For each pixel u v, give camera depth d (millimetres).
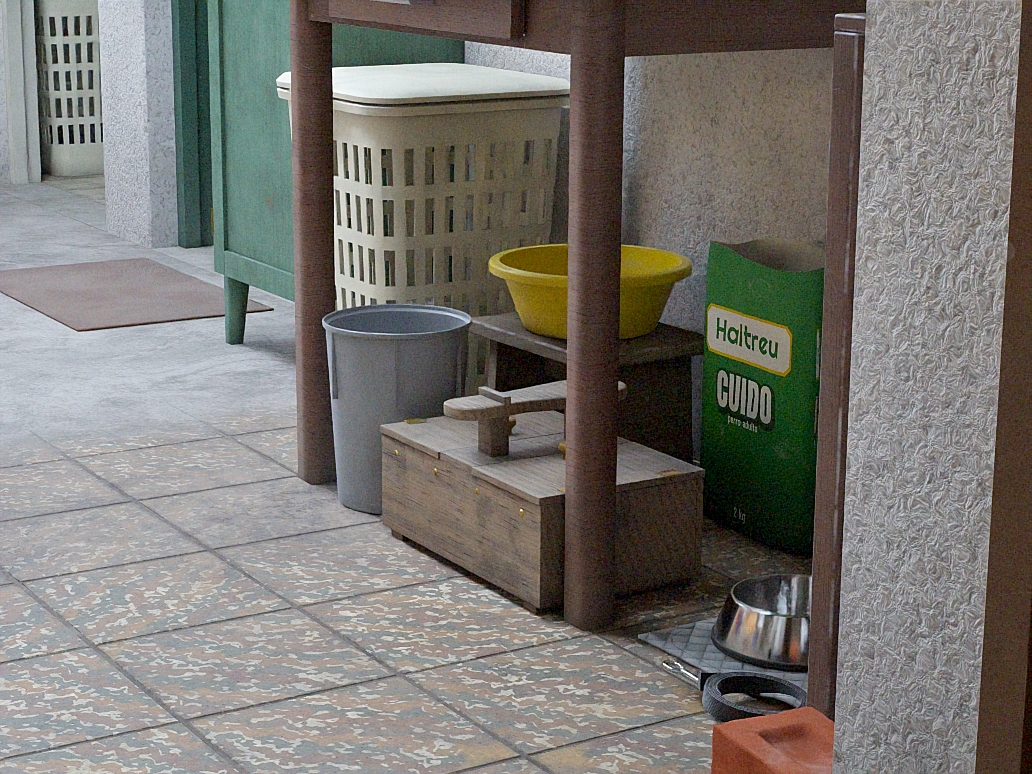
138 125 4788
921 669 1445
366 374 2780
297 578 2575
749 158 2913
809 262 2738
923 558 1430
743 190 2933
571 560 2405
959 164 1356
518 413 2564
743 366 2709
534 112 3163
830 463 1841
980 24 1325
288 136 3511
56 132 5916
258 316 4091
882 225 1426
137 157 4815
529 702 2194
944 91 1360
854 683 1508
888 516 1455
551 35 2323
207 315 4073
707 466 2806
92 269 4536
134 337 3899
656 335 2901
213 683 2239
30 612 2449
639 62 3107
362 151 3086
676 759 2055
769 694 2183
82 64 5892
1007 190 1323
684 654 2318
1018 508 1288
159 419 3318
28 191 5670
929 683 1440
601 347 2334
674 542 2522
